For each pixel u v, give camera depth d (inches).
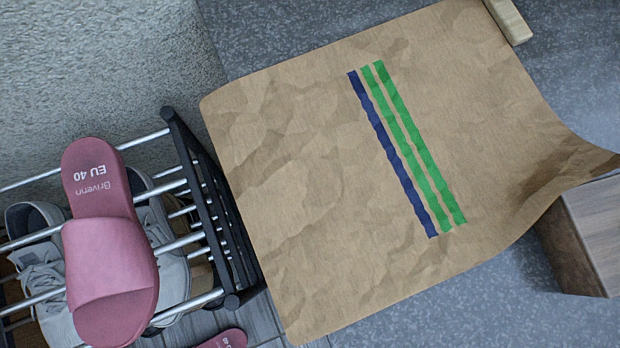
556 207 12.52
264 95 14.93
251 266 33.08
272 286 13.56
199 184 21.62
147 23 16.71
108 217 18.07
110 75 19.00
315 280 13.30
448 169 14.30
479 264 13.57
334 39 15.63
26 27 14.59
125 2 15.23
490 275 13.49
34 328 30.83
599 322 13.17
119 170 20.40
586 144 13.50
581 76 15.37
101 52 17.29
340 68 15.26
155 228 24.59
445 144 14.53
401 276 13.38
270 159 14.33
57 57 16.58
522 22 15.38
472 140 14.58
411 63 15.32
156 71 20.09
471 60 15.38
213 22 15.74
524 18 15.97
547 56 15.56
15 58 15.77
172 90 22.33
